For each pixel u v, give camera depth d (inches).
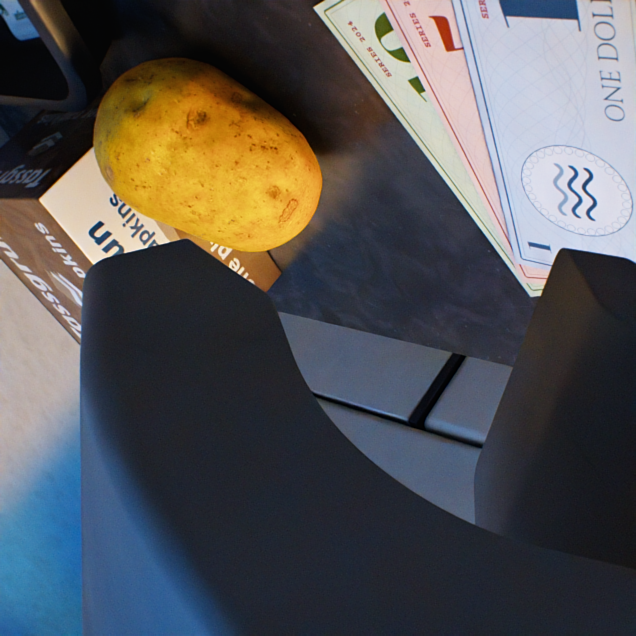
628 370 5.17
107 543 3.98
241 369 4.23
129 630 3.91
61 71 17.75
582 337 5.56
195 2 15.17
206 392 4.06
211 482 3.57
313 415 3.97
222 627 3.09
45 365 26.14
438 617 3.23
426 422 22.68
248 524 3.42
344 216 17.47
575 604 3.37
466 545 3.50
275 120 15.20
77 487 27.70
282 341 4.47
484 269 16.15
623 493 5.30
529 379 6.52
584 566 3.51
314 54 14.43
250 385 4.12
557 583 3.43
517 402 6.73
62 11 15.57
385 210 16.54
